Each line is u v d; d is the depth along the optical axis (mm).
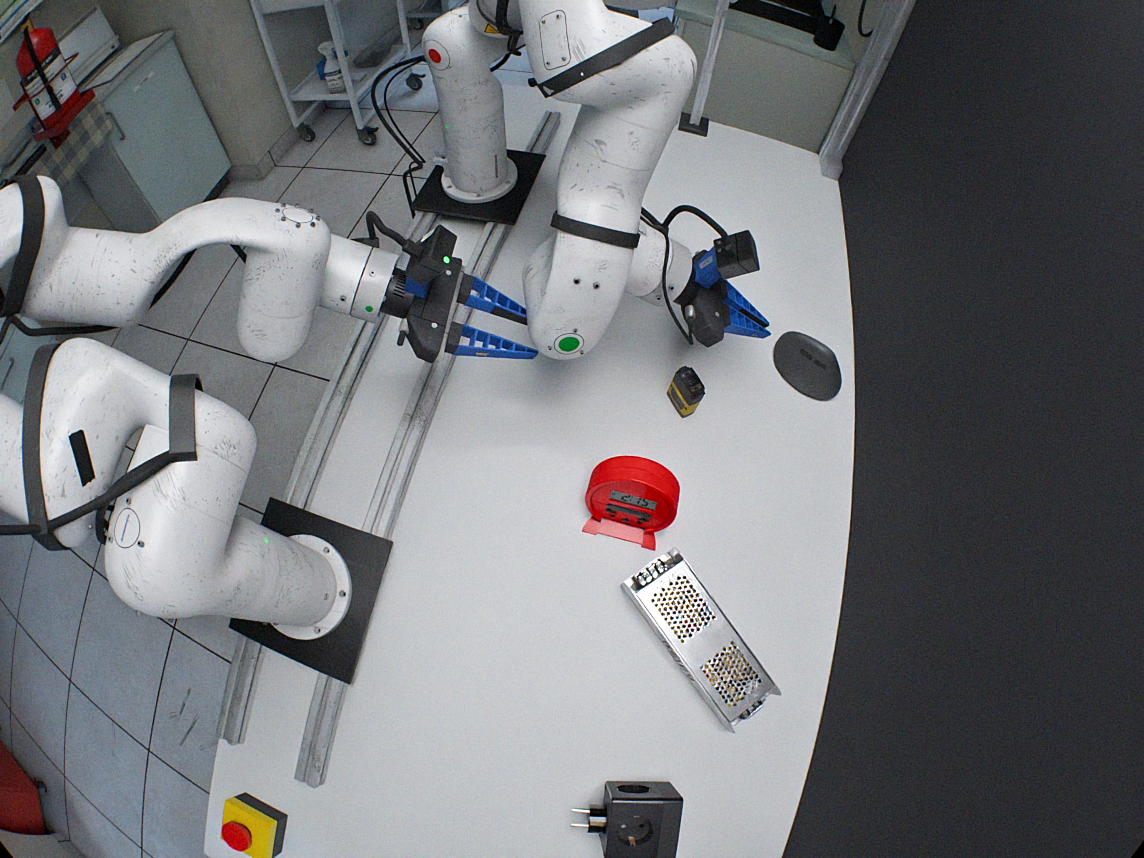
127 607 1169
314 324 1588
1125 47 133
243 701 492
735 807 494
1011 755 227
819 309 782
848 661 532
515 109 956
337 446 659
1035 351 333
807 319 772
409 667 555
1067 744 177
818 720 538
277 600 412
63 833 696
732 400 709
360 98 2122
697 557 623
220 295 1632
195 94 1398
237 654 513
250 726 502
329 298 478
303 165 1914
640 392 708
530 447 671
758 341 750
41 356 242
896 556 506
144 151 1280
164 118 1303
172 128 1366
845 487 664
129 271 309
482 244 762
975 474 399
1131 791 85
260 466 1389
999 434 372
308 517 583
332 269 464
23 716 890
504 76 2193
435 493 642
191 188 1604
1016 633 282
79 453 250
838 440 692
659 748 528
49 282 264
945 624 380
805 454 681
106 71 1008
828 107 1337
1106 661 176
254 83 1569
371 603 549
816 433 695
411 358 715
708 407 703
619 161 417
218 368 1512
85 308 297
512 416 687
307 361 1533
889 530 537
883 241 691
